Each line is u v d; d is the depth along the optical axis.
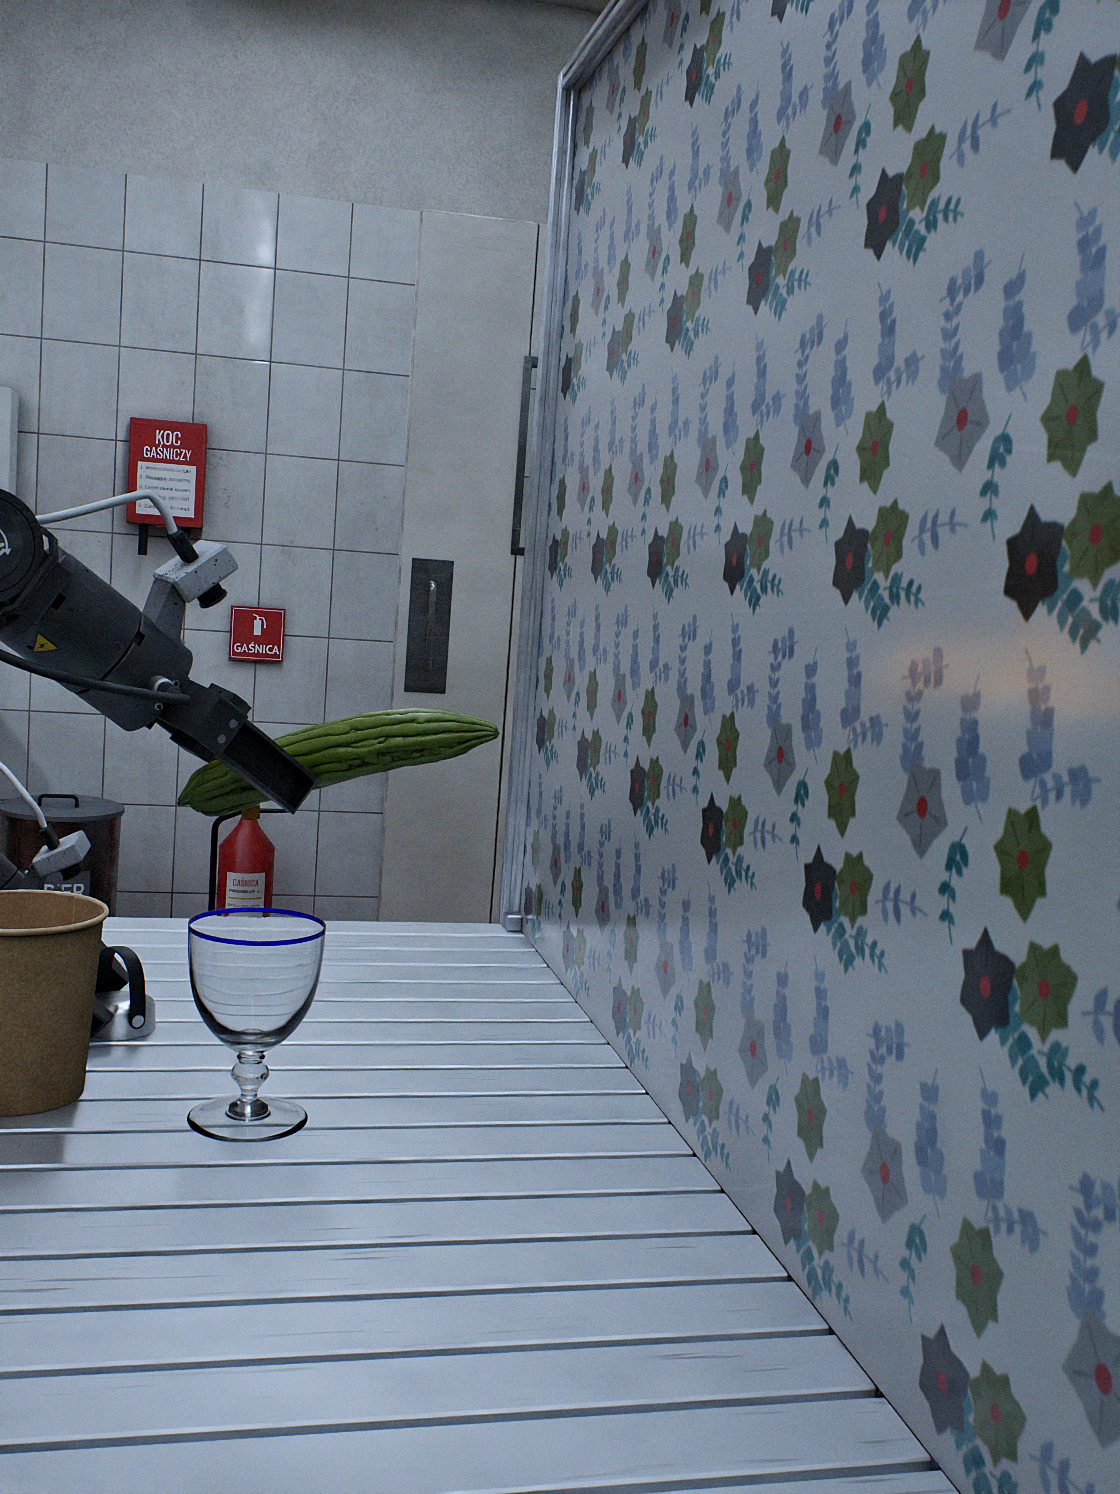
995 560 0.646
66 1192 0.868
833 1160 0.781
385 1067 1.127
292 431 4.005
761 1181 0.879
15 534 0.713
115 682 0.762
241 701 0.764
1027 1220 0.597
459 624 3.468
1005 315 0.647
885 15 0.784
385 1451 0.638
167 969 1.341
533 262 3.395
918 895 0.701
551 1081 1.119
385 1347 0.722
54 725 3.966
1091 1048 0.559
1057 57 0.615
